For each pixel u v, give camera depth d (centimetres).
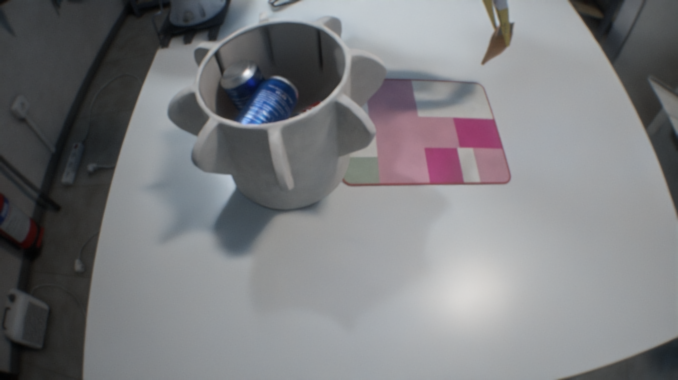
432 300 58.0
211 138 47.5
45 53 142.2
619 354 51.1
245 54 59.1
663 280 56.4
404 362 53.8
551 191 66.3
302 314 57.5
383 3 92.1
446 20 89.1
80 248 144.3
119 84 189.0
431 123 72.9
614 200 65.2
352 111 48.1
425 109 74.5
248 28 54.9
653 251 59.5
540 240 61.9
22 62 124.7
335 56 56.2
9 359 111.1
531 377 51.3
